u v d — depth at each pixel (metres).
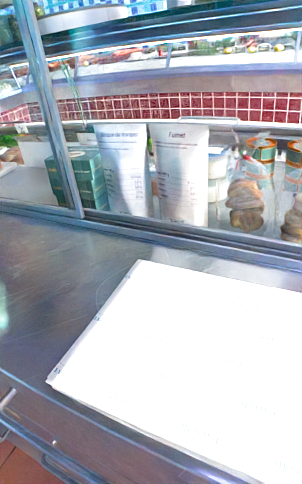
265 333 0.283
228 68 2.274
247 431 0.216
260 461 0.198
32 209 0.576
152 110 2.803
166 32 0.585
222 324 0.301
